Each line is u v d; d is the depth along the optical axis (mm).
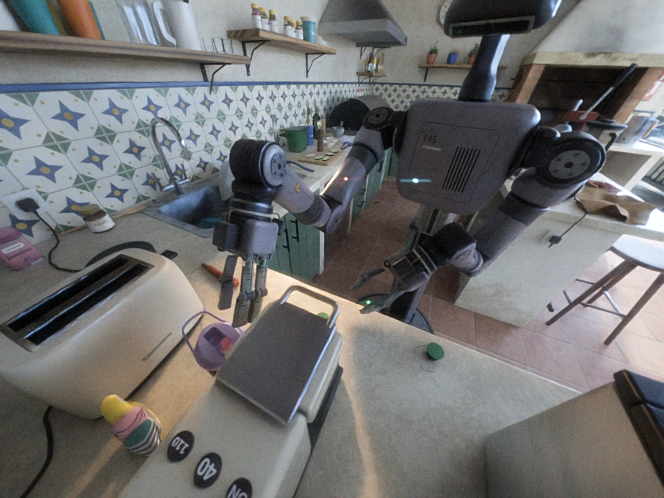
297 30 1400
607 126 960
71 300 347
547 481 226
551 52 2156
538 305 1377
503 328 1526
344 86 2588
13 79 624
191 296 488
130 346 373
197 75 1089
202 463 184
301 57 1762
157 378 427
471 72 470
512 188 521
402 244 2289
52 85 682
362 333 515
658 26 1865
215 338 361
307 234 1404
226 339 316
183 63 1017
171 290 430
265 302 579
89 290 364
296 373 234
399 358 470
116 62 812
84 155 799
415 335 513
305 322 283
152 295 394
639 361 1351
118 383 367
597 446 191
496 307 1522
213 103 1195
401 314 1211
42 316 322
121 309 350
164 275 414
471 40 2767
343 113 2252
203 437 202
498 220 558
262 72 1451
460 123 485
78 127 765
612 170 2696
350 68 2622
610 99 2327
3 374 265
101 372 338
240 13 1194
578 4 2144
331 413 389
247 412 218
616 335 1382
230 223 297
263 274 326
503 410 397
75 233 806
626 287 1861
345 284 1825
